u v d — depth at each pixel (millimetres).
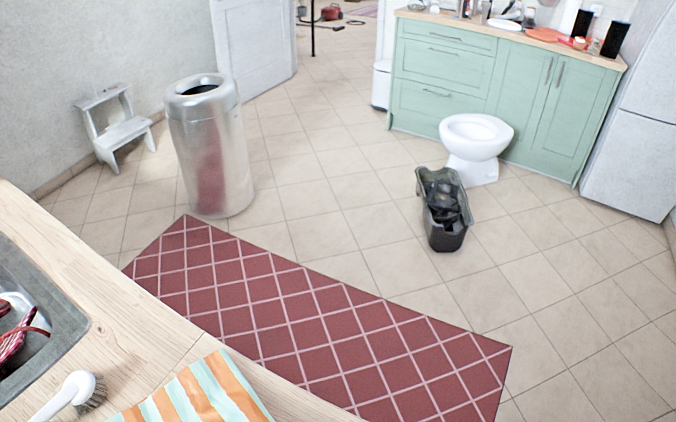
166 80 2781
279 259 1742
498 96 2138
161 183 2194
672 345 1331
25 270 508
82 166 2308
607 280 1630
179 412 356
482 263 1740
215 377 396
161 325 458
